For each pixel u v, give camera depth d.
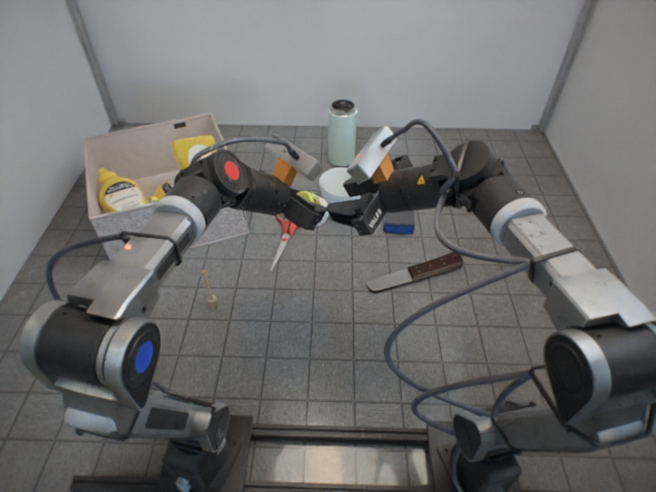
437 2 1.168
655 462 0.746
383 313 0.947
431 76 1.307
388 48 1.254
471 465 0.657
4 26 0.963
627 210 1.001
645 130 0.948
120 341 0.368
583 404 0.371
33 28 1.055
